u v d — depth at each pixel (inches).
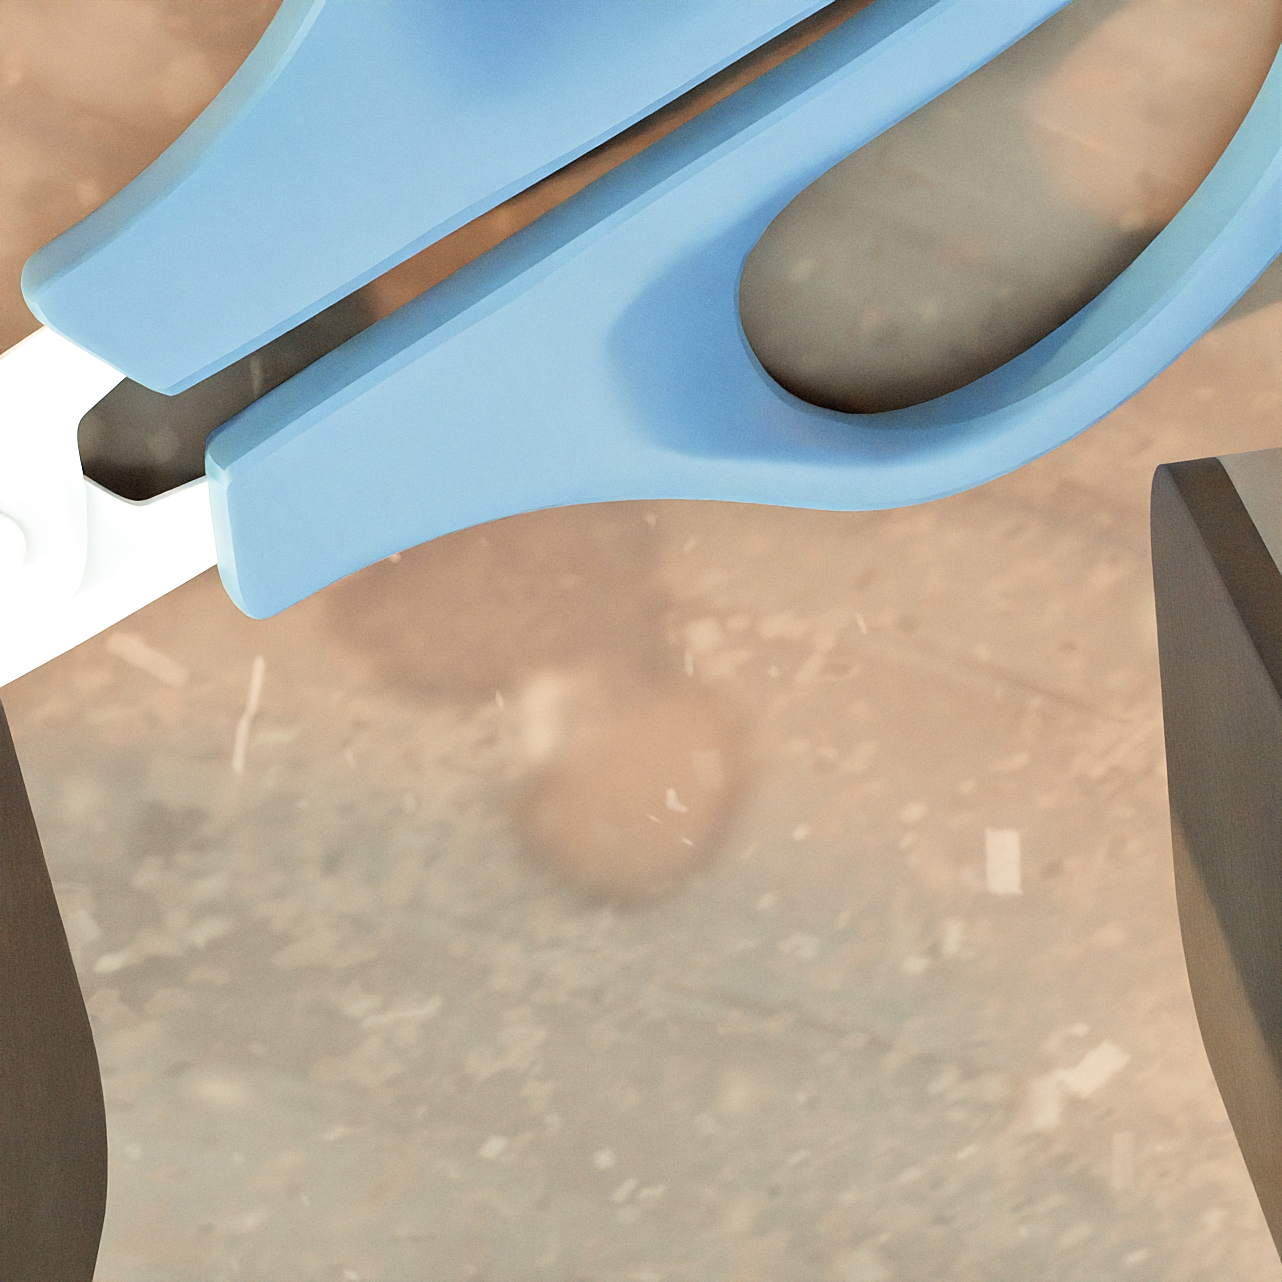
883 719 7.07
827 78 6.15
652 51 6.01
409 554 6.57
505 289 6.13
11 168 6.04
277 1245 7.17
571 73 5.99
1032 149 6.63
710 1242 7.51
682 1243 7.49
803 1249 7.60
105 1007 6.80
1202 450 7.03
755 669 6.93
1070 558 7.03
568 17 6.00
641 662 6.83
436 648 6.68
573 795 6.91
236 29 6.05
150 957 6.79
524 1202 7.31
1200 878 3.79
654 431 6.33
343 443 6.14
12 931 3.72
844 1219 7.60
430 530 6.27
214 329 5.98
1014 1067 7.56
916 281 6.67
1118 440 6.96
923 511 6.89
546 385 6.22
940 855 7.25
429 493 6.23
